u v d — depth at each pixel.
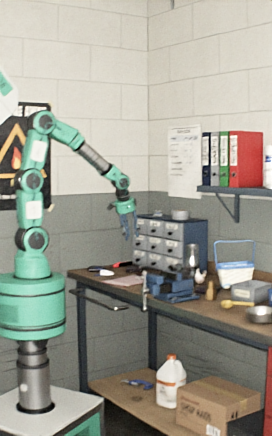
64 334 3.408
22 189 2.628
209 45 3.133
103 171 2.866
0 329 2.616
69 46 3.280
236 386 2.835
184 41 3.306
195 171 3.294
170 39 3.409
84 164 3.403
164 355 3.649
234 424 2.534
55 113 3.265
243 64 2.932
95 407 2.827
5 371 3.197
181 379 3.048
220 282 2.862
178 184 3.427
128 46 3.515
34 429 2.516
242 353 3.067
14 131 3.126
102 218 3.504
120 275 3.181
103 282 2.989
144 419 2.924
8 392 2.940
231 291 2.581
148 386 3.313
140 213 3.665
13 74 3.095
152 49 3.564
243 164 2.744
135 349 3.724
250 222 2.970
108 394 3.240
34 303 2.558
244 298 2.532
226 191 2.787
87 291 3.480
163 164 3.544
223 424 2.594
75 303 3.437
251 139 2.773
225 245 3.135
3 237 3.141
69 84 3.301
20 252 2.691
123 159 3.559
